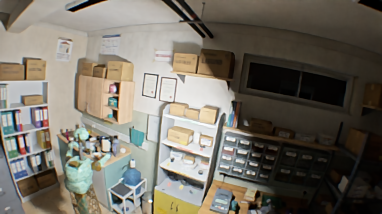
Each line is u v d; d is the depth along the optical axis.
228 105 1.797
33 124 1.755
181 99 1.991
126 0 1.256
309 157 1.390
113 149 2.105
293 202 1.572
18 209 1.128
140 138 2.173
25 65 1.519
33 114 1.708
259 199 1.654
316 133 1.473
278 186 1.664
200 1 1.206
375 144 0.855
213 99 1.851
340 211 1.121
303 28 1.252
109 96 2.220
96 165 1.420
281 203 1.506
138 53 2.160
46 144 1.871
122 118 2.098
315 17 0.979
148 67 2.119
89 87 2.197
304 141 1.367
